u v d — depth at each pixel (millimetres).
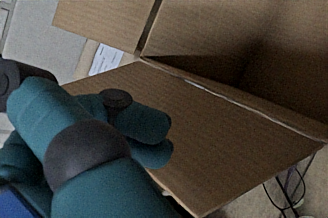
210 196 170
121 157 71
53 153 73
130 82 312
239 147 202
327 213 345
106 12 361
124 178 65
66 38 641
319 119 365
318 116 366
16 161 90
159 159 124
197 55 403
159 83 301
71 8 368
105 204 61
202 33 392
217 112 242
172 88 288
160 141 118
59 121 77
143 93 287
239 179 178
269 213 399
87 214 61
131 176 66
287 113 291
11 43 595
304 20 397
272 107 297
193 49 396
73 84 327
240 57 441
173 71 317
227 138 212
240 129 219
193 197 171
